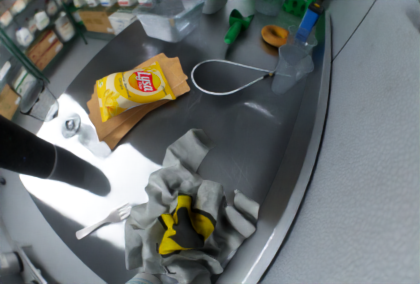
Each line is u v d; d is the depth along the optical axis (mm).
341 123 198
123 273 245
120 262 253
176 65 375
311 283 101
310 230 160
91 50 1572
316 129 232
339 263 88
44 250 892
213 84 367
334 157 186
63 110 348
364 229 84
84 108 348
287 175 250
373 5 119
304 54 418
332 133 216
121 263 252
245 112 348
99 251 256
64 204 279
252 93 363
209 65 384
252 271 173
